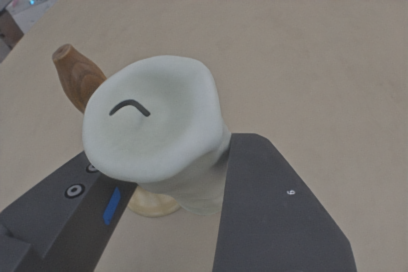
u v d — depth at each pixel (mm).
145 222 227
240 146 98
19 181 287
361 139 222
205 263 198
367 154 213
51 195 82
